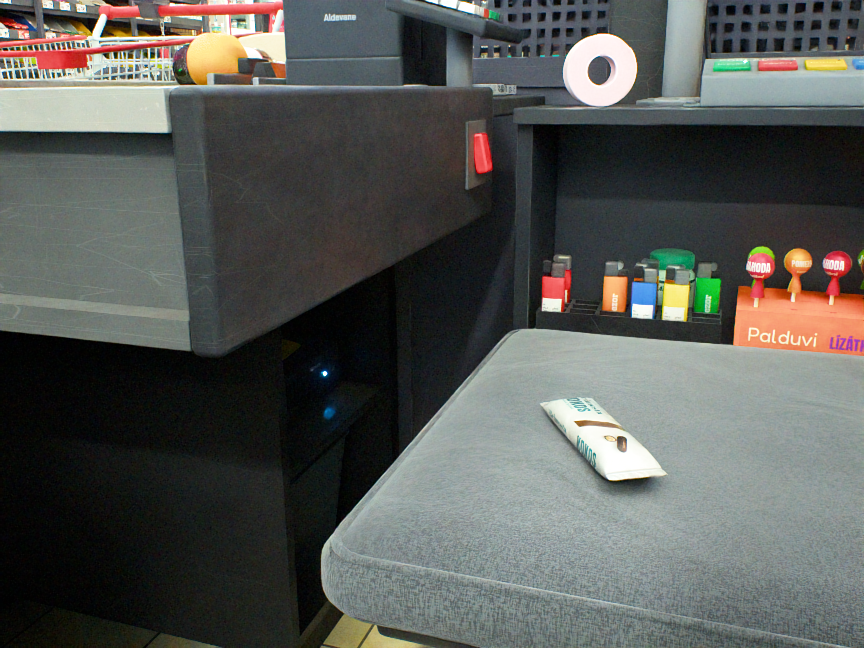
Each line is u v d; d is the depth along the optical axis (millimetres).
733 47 1037
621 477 448
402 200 589
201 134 355
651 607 375
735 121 737
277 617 1077
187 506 1077
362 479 1413
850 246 880
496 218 1195
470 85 861
